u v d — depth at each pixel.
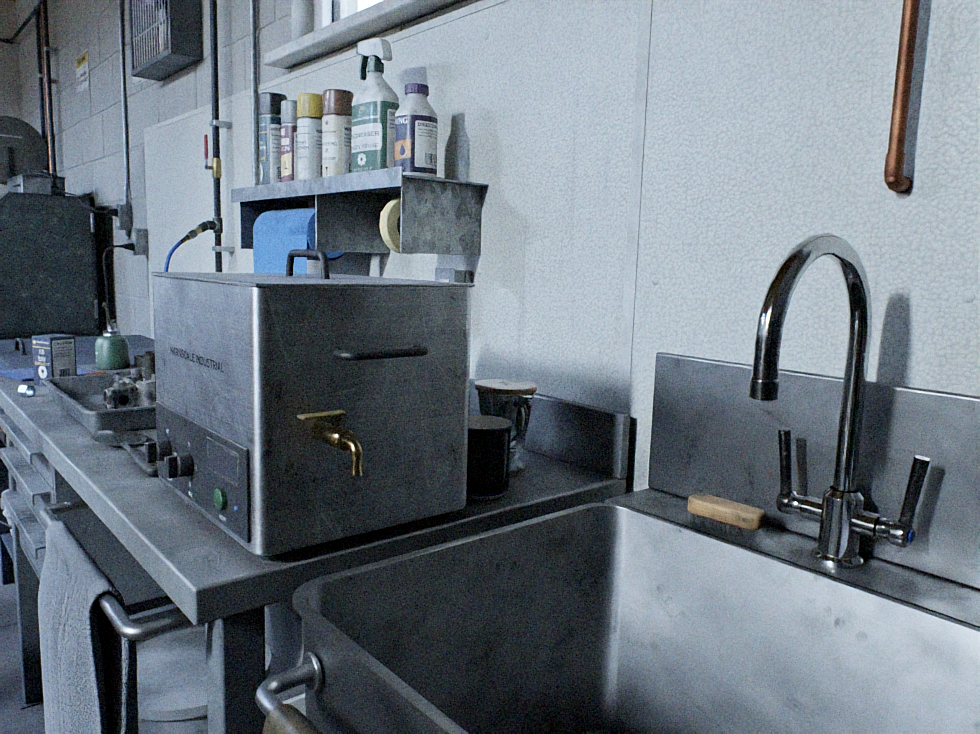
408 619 0.817
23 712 1.968
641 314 1.115
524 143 1.282
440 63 1.446
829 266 0.895
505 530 0.900
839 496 0.815
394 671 0.812
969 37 0.769
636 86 1.092
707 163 1.013
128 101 3.043
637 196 1.104
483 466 0.991
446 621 0.853
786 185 0.929
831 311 0.897
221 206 2.348
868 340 0.796
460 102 1.407
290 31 1.923
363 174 1.328
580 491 1.069
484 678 0.901
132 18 2.619
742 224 0.979
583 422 1.173
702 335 1.037
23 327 3.170
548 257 1.257
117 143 3.207
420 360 0.857
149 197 2.905
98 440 1.218
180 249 2.670
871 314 0.791
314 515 0.794
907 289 0.831
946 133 0.791
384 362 0.826
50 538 0.996
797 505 0.861
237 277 0.861
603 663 1.026
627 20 1.098
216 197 2.247
